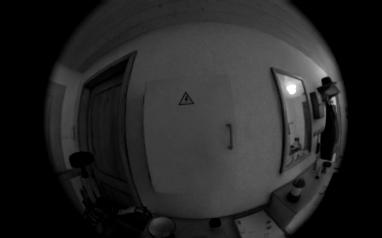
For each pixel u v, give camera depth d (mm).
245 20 391
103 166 523
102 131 551
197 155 294
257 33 450
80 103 471
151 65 448
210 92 310
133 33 458
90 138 553
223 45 441
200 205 366
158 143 303
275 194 301
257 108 400
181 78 320
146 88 324
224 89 309
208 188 280
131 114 427
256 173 369
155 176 293
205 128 301
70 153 363
